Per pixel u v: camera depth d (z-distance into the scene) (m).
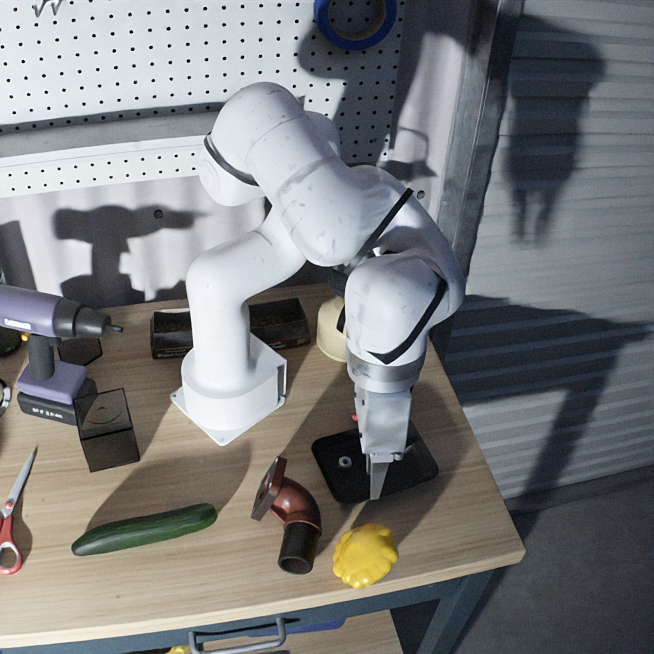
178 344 1.148
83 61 0.922
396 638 1.556
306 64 1.005
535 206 1.281
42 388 1.013
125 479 0.991
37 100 0.943
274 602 0.871
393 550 0.867
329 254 0.654
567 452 1.923
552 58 1.066
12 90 0.922
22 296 0.926
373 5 0.962
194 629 0.905
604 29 1.051
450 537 0.951
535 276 1.392
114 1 0.875
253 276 0.926
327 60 1.008
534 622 1.769
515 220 1.281
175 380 1.133
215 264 0.903
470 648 1.715
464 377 1.566
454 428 1.091
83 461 1.008
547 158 1.197
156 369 1.148
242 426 1.066
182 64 0.962
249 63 0.984
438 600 1.815
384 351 0.651
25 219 1.111
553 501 2.006
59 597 0.850
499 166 1.187
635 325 1.600
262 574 0.898
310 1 0.939
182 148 0.947
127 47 0.924
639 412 1.876
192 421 1.075
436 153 1.206
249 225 1.231
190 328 1.194
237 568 0.902
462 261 1.291
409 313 0.629
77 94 0.953
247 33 0.952
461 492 1.006
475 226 1.240
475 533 0.956
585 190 1.266
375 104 1.076
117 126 0.982
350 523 0.961
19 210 1.100
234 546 0.926
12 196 1.080
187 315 1.198
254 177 0.693
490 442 1.785
